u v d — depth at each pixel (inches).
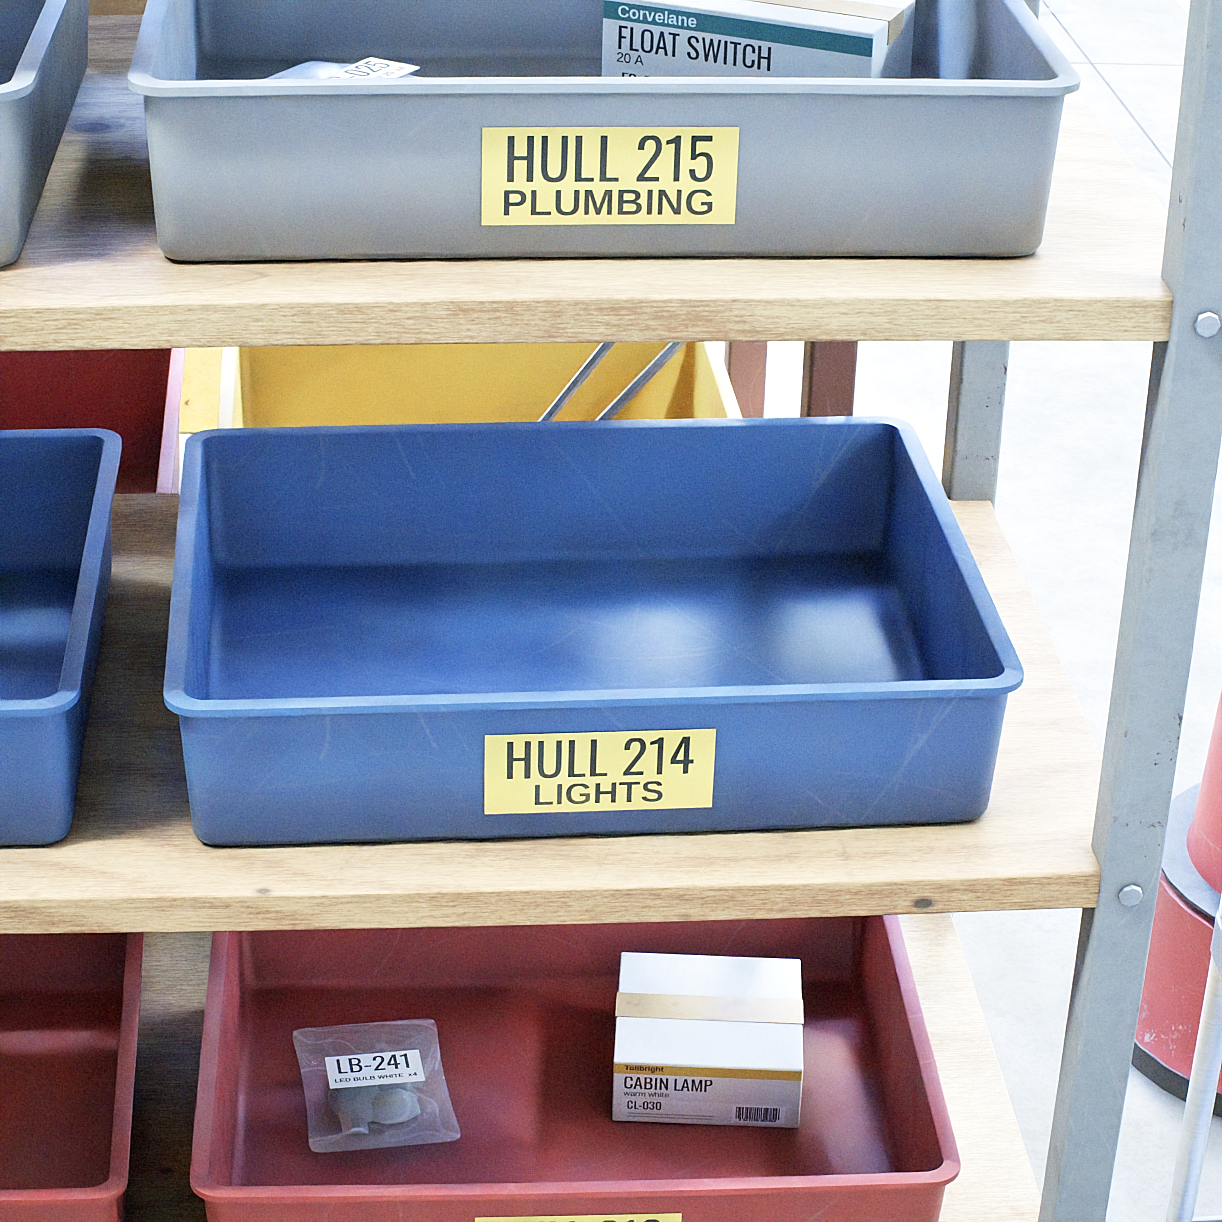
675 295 47.01
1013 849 54.00
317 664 59.13
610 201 47.63
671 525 63.67
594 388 83.70
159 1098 65.04
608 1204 58.11
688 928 68.94
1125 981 54.53
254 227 47.33
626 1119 64.59
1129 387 181.96
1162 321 47.95
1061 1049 119.44
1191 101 46.30
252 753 52.05
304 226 47.40
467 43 57.78
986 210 48.35
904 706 53.02
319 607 61.33
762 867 53.22
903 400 178.84
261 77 56.31
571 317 46.97
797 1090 64.02
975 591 56.14
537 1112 64.82
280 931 68.15
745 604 62.03
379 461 62.22
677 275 47.78
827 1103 65.42
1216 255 47.29
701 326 47.26
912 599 61.17
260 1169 62.63
